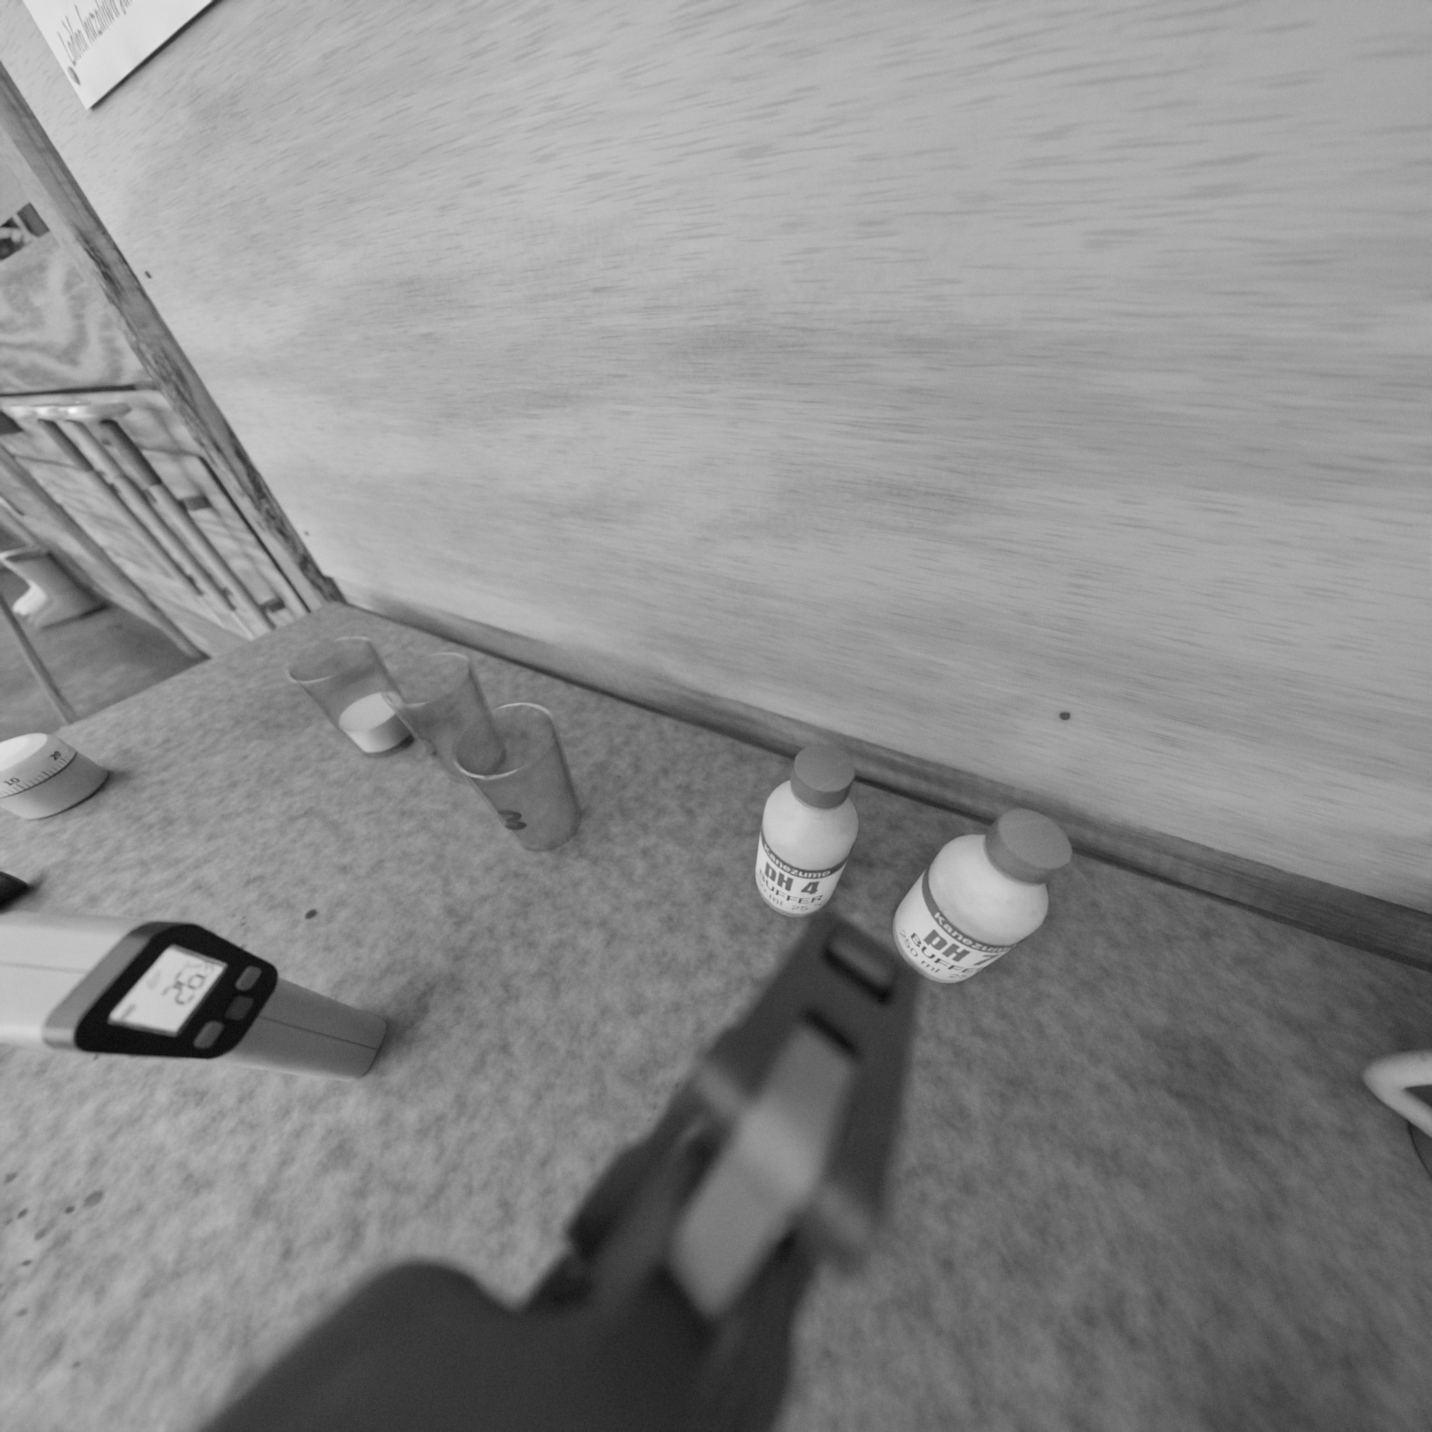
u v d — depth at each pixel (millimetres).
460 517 437
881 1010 71
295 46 232
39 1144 197
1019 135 150
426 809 359
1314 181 129
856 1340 157
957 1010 244
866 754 413
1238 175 135
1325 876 267
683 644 408
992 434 212
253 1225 180
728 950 274
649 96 187
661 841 336
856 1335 158
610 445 312
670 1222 53
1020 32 136
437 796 369
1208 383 167
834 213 186
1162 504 198
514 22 189
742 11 159
